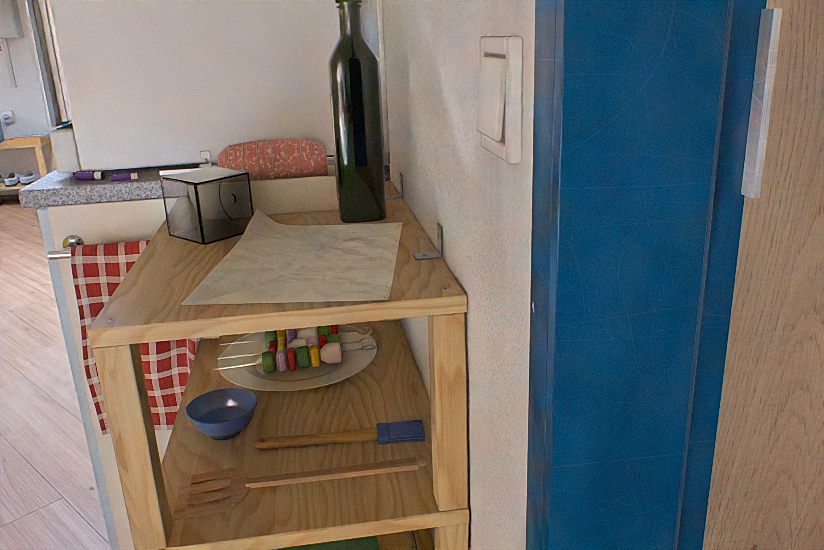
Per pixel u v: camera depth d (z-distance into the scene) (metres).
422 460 0.820
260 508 0.751
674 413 0.432
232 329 0.634
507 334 0.535
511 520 0.572
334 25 1.182
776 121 0.635
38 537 1.654
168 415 1.196
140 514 0.681
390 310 0.652
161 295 0.689
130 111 1.175
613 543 0.458
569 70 0.355
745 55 0.377
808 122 0.641
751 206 0.659
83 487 1.835
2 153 5.217
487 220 0.566
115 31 1.133
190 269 0.763
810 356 0.725
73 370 1.226
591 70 0.357
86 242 1.158
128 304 0.669
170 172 1.005
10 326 2.913
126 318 0.636
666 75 0.364
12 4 4.827
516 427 0.532
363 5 1.345
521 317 0.494
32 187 1.137
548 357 0.417
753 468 0.760
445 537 0.746
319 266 0.752
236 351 1.093
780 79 0.623
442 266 0.740
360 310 0.648
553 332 0.404
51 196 1.127
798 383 0.733
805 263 0.688
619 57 0.357
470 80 0.581
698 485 0.466
